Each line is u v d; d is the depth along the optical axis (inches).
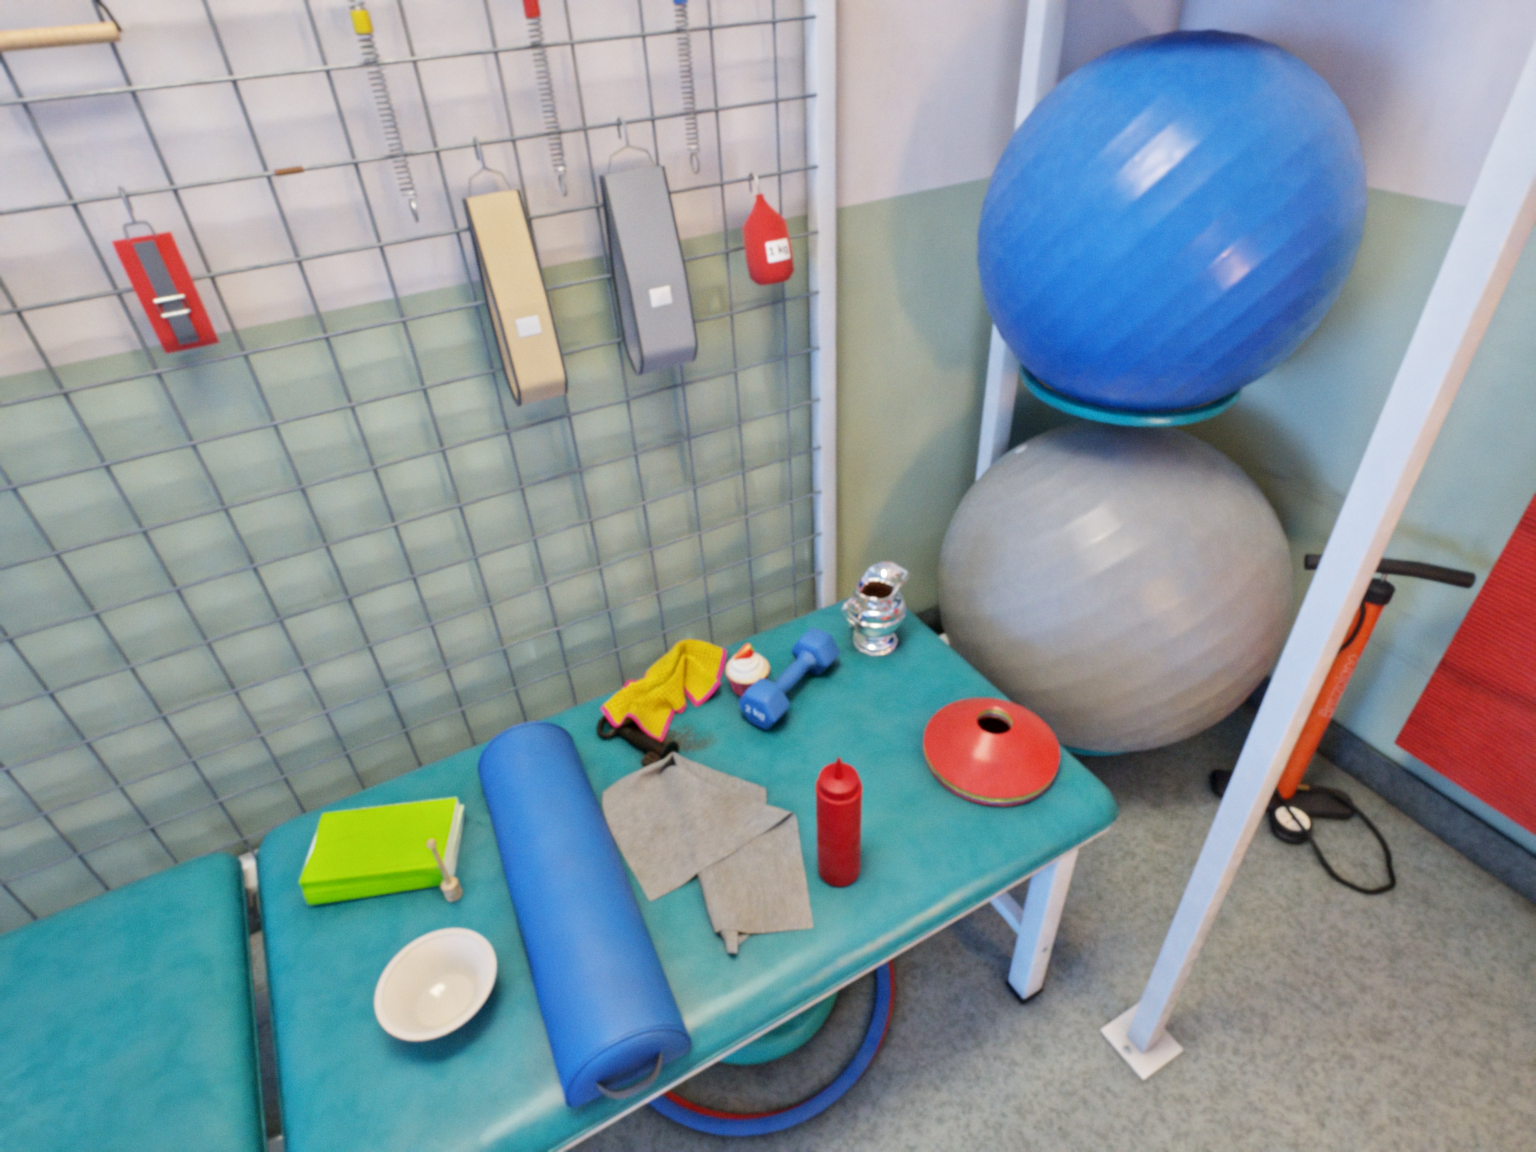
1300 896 63.85
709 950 41.47
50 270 40.36
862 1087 54.80
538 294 47.91
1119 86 46.43
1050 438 64.65
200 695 54.22
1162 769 73.60
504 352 50.70
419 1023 38.37
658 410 59.79
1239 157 43.68
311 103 41.93
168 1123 36.45
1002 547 61.16
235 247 43.37
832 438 66.69
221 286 43.91
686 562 67.88
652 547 63.78
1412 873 64.94
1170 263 45.44
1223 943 61.26
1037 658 59.97
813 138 54.09
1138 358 49.29
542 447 56.97
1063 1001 58.52
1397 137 54.84
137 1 37.25
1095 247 46.76
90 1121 36.55
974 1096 54.11
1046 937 54.25
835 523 71.52
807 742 51.45
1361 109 56.08
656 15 47.29
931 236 63.50
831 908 42.97
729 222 55.37
